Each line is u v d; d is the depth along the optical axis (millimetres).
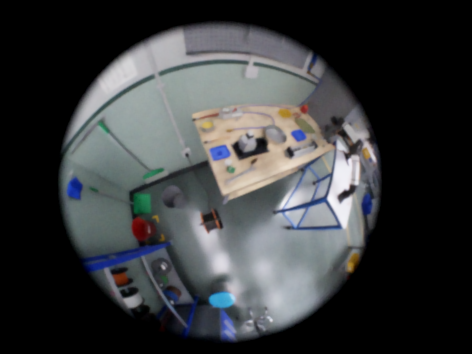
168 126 695
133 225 972
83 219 339
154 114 542
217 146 541
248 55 312
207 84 488
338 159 546
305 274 888
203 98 586
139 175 1049
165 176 1303
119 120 413
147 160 913
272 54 277
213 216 1030
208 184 1385
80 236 250
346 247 892
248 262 1059
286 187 1374
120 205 942
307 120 711
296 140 593
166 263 855
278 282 907
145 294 522
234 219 1247
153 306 463
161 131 705
